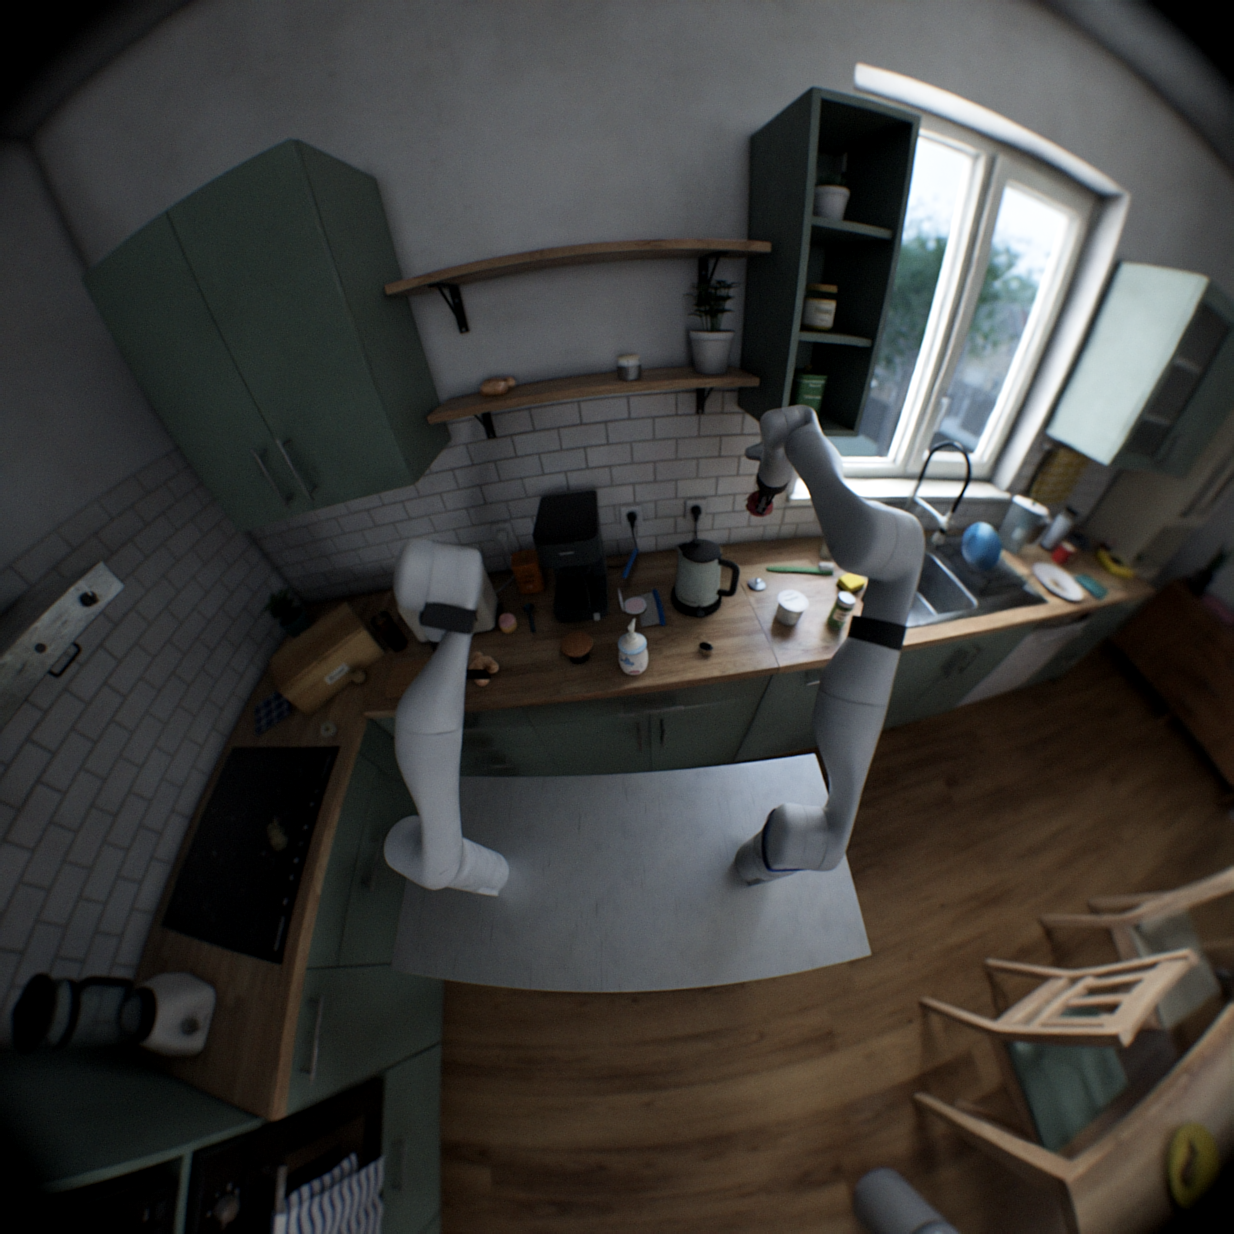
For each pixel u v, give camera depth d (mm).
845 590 1184
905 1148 540
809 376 770
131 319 355
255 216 330
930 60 298
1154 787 1100
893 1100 667
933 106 406
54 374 368
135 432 626
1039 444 1093
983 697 1582
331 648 992
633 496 1241
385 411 656
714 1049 911
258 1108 304
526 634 1174
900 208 435
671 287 776
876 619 386
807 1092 756
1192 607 1093
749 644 1075
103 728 533
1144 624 1417
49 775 378
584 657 1064
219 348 465
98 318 435
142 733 640
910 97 403
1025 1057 456
